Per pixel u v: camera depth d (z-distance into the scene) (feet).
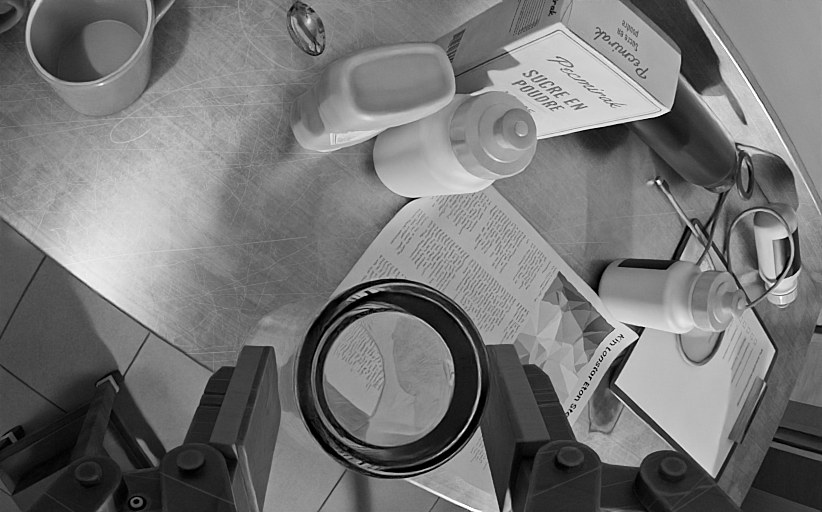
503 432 0.348
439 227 1.495
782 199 2.098
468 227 1.530
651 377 1.838
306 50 1.318
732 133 1.996
